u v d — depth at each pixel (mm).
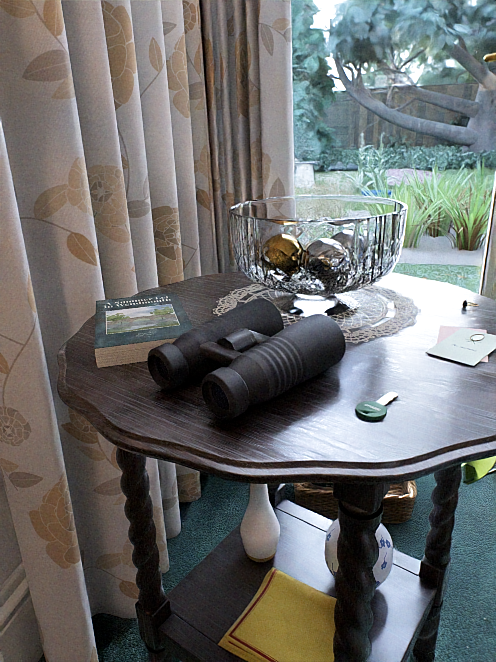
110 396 463
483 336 556
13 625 837
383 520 1189
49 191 687
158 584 721
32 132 662
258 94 1117
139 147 847
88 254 724
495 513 1210
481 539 1137
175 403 446
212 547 1143
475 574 1049
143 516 670
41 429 684
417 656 867
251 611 748
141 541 685
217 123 1226
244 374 410
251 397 411
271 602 762
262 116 1108
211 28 1072
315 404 436
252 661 681
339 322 617
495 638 918
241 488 1328
